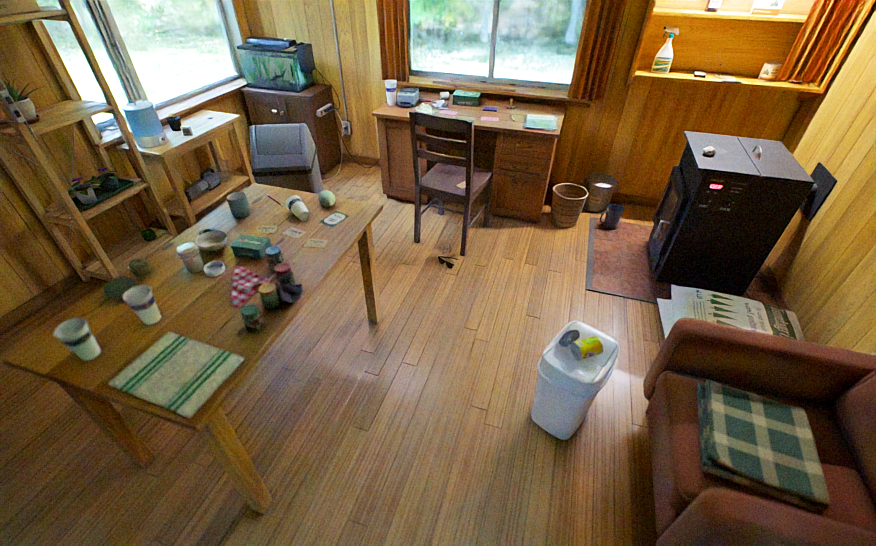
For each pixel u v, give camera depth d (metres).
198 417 1.135
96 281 2.711
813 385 1.530
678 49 2.805
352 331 2.388
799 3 2.494
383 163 3.337
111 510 1.642
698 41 2.747
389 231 3.191
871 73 2.186
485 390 2.086
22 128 1.985
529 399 2.048
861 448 1.335
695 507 1.184
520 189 3.122
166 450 1.832
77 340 1.224
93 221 2.720
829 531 1.057
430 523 1.614
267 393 2.063
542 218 3.354
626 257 2.939
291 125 2.564
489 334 2.378
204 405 1.164
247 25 3.616
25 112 2.073
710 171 2.202
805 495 1.221
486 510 1.652
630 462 1.807
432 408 2.005
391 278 2.758
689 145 2.452
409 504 1.667
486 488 1.717
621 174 3.432
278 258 1.604
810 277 2.330
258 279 1.584
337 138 3.983
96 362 1.277
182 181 3.305
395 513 1.641
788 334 2.058
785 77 2.570
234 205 1.874
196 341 1.340
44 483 1.719
